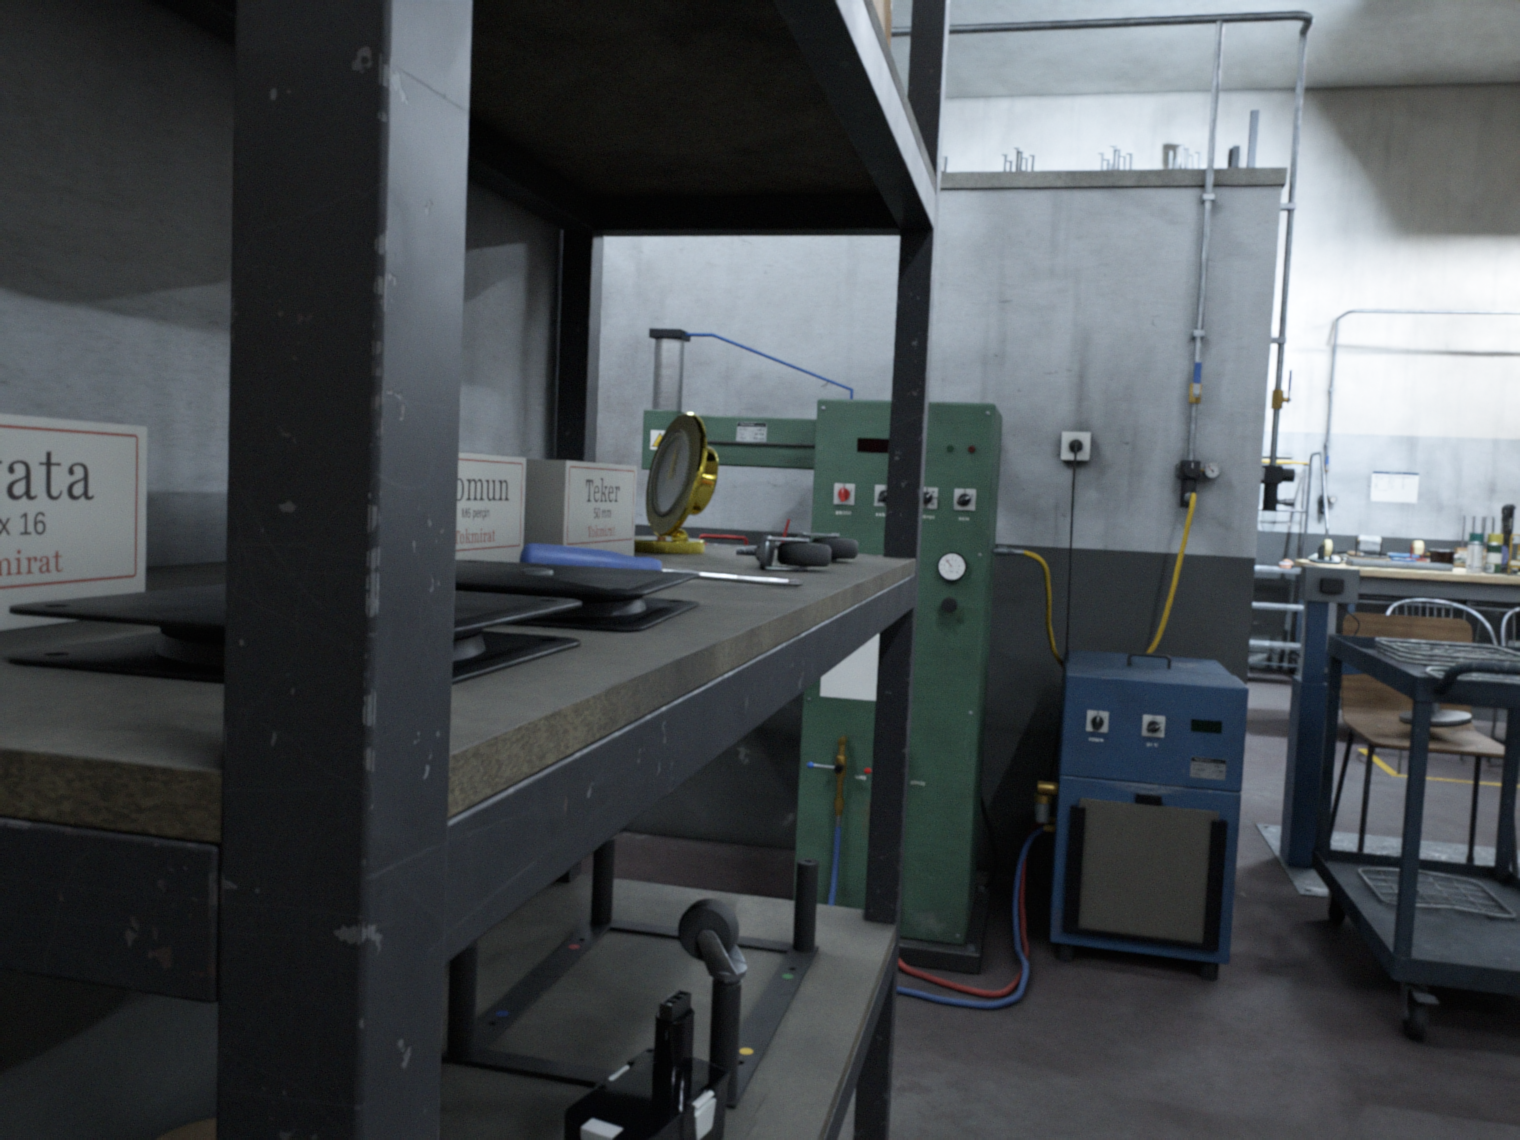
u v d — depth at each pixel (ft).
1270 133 27.643
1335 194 27.396
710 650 1.832
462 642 1.526
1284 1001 9.127
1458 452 27.089
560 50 3.195
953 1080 7.651
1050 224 11.501
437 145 0.950
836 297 12.006
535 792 1.215
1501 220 26.656
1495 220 26.683
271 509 0.914
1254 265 11.106
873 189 4.503
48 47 2.425
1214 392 11.242
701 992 3.989
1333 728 10.955
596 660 1.614
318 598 0.909
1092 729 9.497
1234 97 27.778
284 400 0.907
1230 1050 8.257
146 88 2.688
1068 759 9.564
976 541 9.318
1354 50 25.066
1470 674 9.474
